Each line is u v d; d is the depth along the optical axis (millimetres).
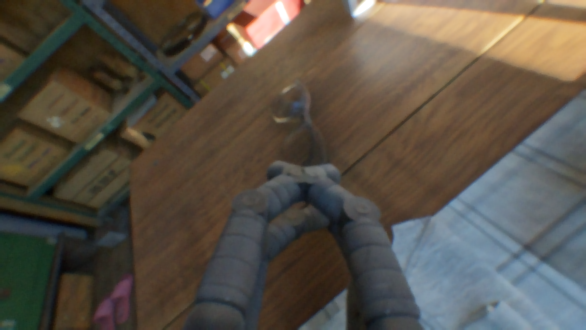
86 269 1655
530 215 136
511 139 160
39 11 1159
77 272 1688
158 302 231
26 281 1237
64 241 1538
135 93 1421
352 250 93
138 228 305
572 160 139
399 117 207
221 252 84
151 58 1297
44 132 1381
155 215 301
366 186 191
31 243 1377
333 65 282
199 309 69
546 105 160
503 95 176
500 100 175
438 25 237
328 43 308
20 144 1295
